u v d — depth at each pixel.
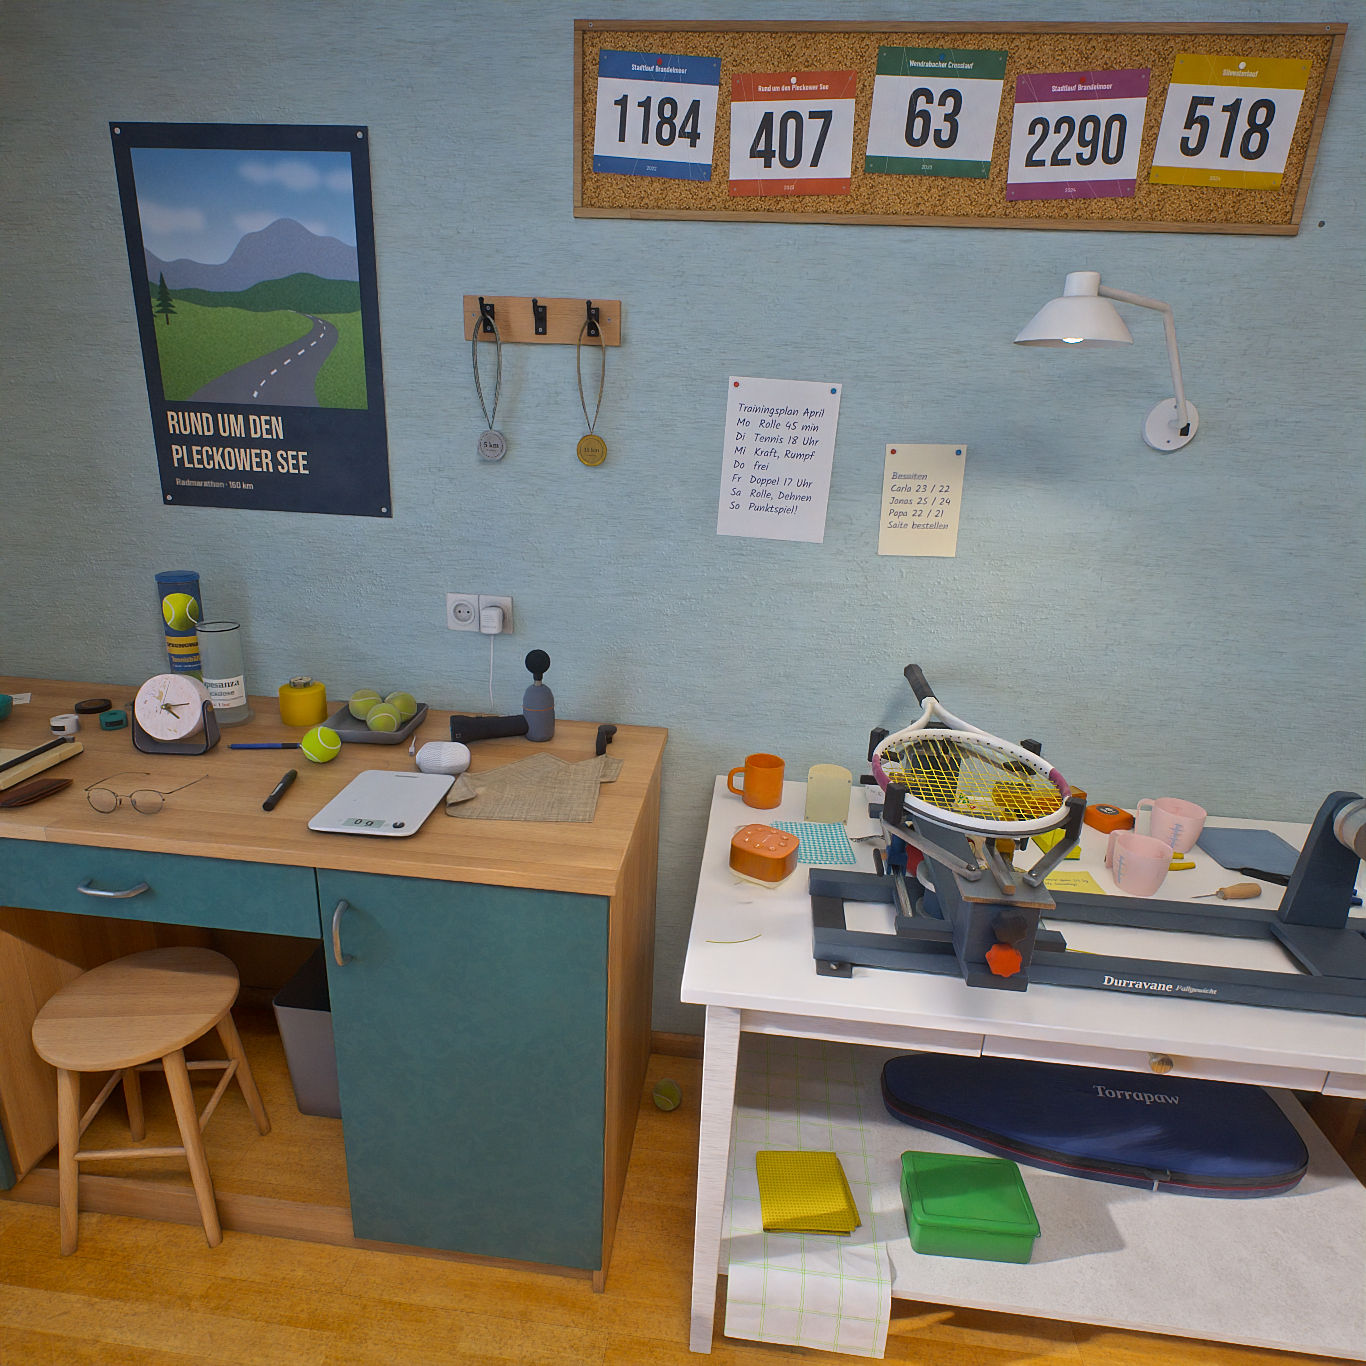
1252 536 1.590
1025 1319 1.507
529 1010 1.319
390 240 1.593
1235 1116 1.627
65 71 1.564
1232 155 1.405
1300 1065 1.092
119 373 1.725
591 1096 1.357
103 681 1.947
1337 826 1.197
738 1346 1.442
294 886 1.295
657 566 1.728
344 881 1.282
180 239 1.627
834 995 1.155
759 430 1.622
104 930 1.743
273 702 1.859
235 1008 2.176
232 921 1.328
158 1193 1.588
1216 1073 1.162
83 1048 1.420
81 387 1.742
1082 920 1.331
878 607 1.706
